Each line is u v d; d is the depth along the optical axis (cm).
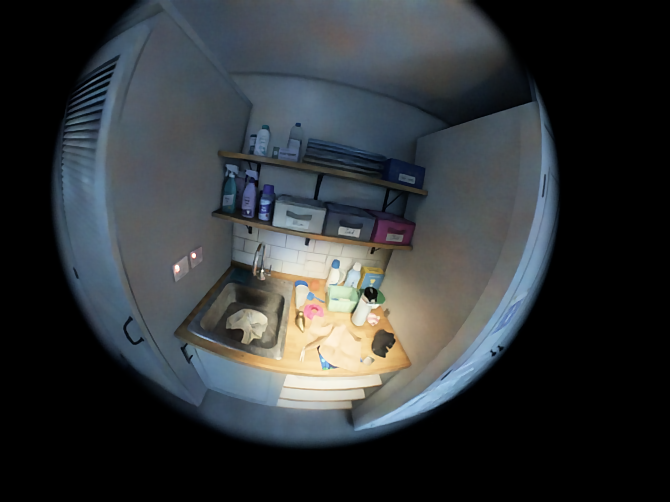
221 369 42.0
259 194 91.8
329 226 67.3
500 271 21.8
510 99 32.5
